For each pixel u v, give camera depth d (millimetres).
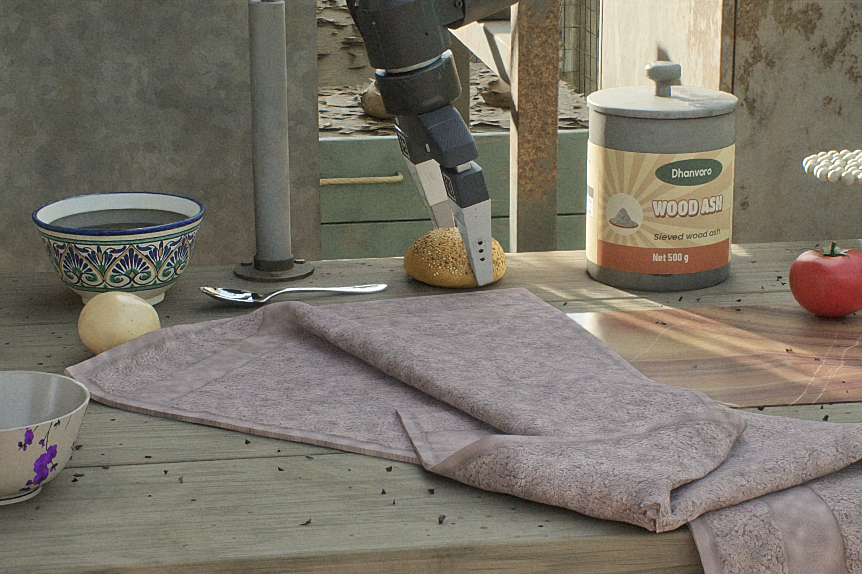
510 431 1059
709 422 1013
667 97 1387
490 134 3087
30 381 1049
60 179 1580
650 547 960
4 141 1566
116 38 1556
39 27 1546
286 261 1429
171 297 1376
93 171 1582
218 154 1593
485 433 1078
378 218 3095
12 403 1049
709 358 1229
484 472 1004
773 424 1060
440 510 989
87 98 1566
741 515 965
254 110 1401
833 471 1001
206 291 1347
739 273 1432
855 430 1015
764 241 1683
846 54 1648
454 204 1357
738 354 1237
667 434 1008
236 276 1430
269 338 1267
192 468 1048
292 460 1059
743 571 954
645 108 1352
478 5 1347
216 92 1579
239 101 1584
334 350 1241
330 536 957
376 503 998
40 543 950
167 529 966
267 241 1423
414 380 1147
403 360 1165
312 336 1267
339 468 1047
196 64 1571
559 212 3135
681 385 1177
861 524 964
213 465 1053
